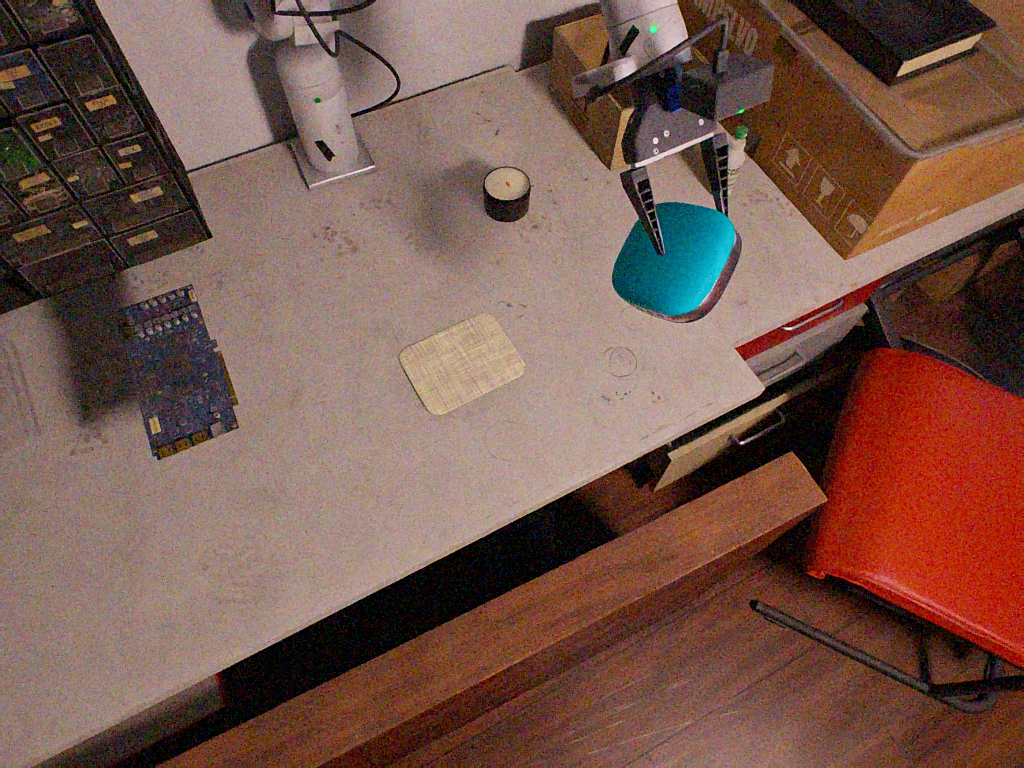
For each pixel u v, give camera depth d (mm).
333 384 985
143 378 860
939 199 1087
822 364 1873
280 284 1070
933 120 956
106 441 940
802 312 1089
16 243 969
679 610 1553
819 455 1715
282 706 739
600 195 1165
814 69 1028
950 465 1210
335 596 843
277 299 1056
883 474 1200
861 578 1126
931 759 1418
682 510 848
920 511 1164
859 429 1269
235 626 825
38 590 843
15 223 932
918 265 1454
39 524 883
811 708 1462
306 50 998
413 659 763
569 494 1688
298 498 903
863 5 1001
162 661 806
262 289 1065
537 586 802
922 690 1460
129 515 890
